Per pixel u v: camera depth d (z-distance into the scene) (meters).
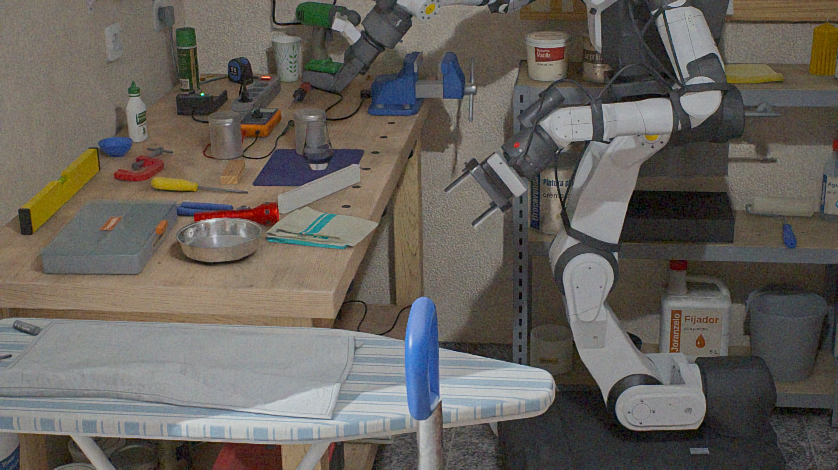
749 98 3.203
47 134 2.715
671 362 3.155
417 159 3.525
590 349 2.996
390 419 1.791
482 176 2.532
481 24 3.522
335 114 3.189
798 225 3.468
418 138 3.529
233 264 2.272
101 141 2.905
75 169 2.653
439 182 3.692
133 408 1.825
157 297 2.194
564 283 2.895
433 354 1.625
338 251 2.321
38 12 2.656
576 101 3.259
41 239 2.409
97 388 1.852
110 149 2.865
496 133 3.622
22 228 2.427
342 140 2.976
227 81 3.529
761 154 3.550
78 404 1.840
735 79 3.241
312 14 3.356
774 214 3.482
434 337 1.614
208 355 1.963
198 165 2.819
